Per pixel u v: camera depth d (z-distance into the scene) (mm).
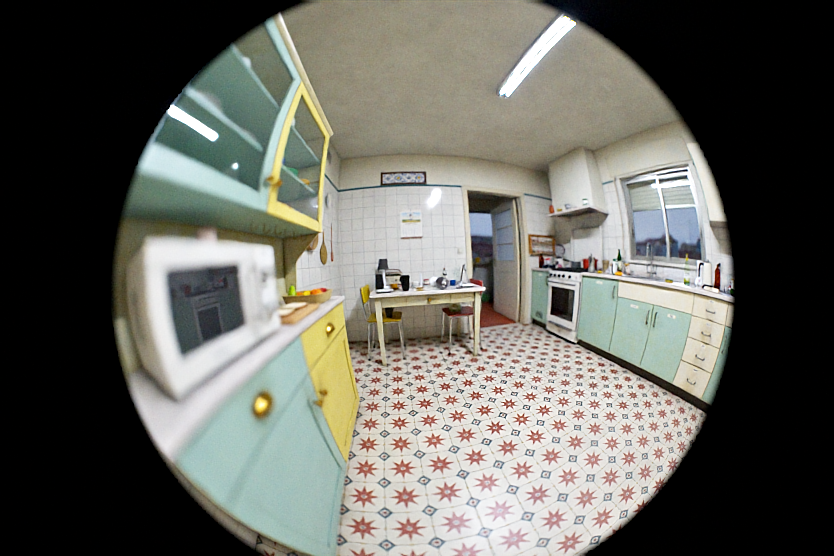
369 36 457
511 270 3251
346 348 1195
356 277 2618
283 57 216
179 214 224
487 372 1774
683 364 412
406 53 689
